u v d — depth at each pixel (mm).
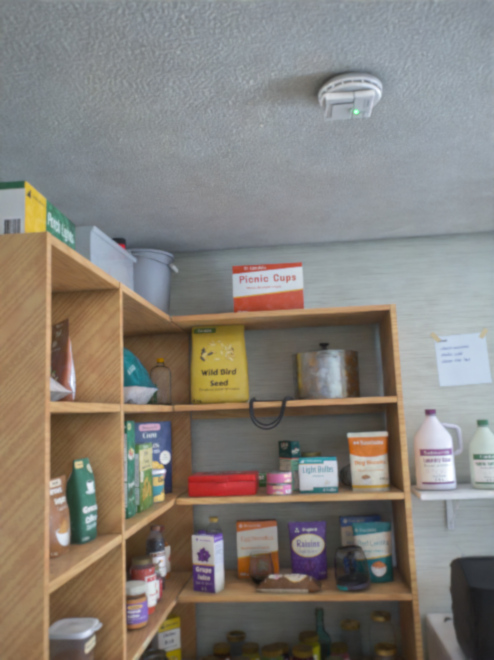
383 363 2338
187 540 2356
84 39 1097
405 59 1201
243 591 2045
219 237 2362
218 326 2288
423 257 2451
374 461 2067
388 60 1202
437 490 2143
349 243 2490
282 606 2319
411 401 2377
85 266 1330
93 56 1150
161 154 1592
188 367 2451
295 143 1559
